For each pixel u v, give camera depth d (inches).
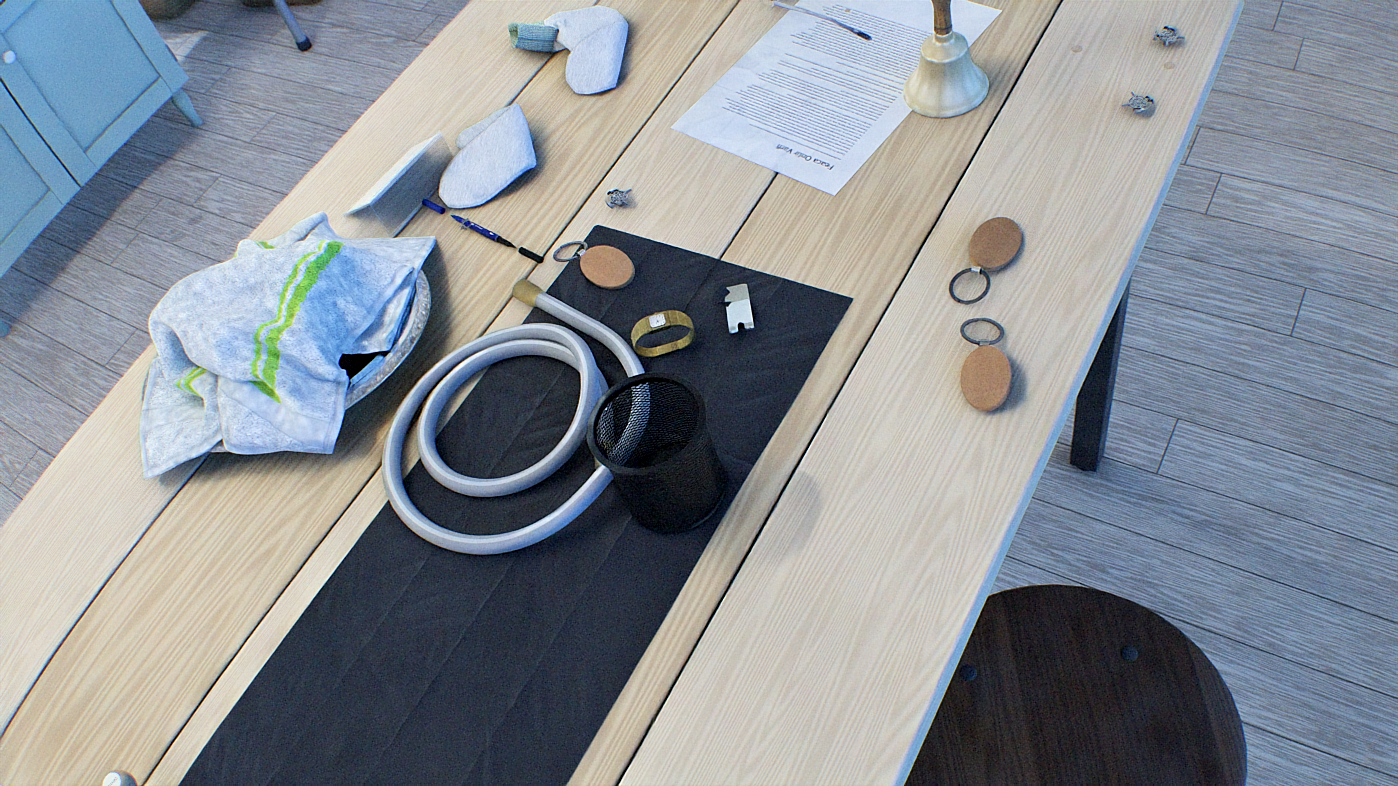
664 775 29.13
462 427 37.40
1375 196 71.20
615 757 29.70
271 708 32.59
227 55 109.67
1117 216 37.03
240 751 31.95
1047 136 39.82
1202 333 67.87
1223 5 42.07
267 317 37.42
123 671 34.43
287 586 35.23
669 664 30.93
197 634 34.71
